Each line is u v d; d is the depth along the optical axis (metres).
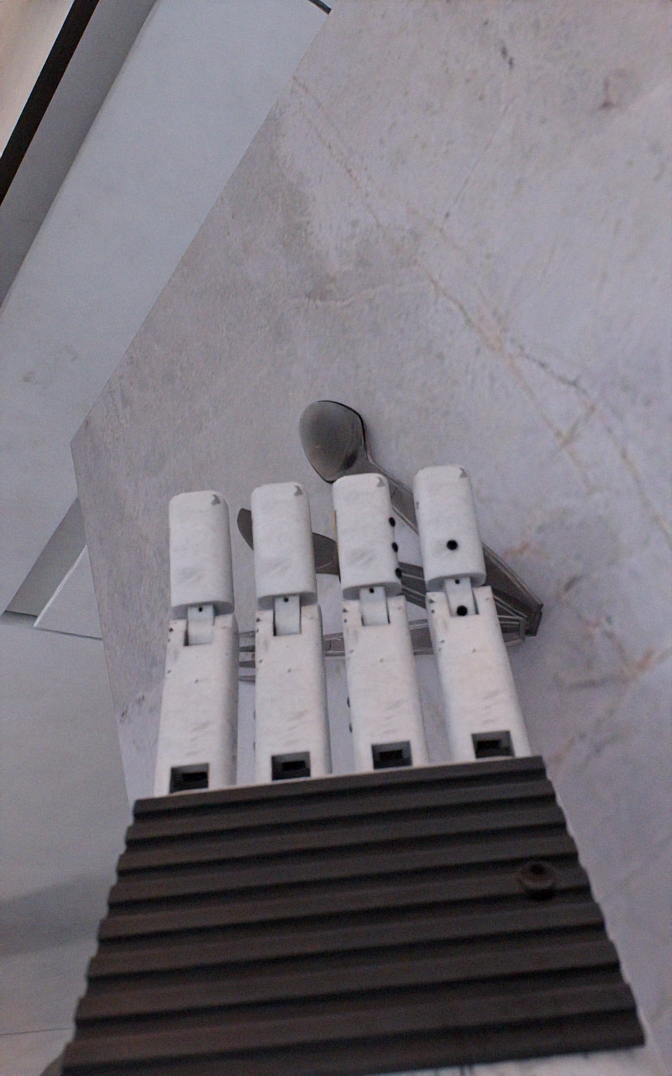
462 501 0.219
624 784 0.249
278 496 0.221
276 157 0.488
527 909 0.133
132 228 0.654
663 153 0.289
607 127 0.310
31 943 1.384
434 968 0.123
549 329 0.308
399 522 0.344
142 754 0.452
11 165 0.580
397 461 0.354
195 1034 0.118
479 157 0.358
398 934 0.129
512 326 0.322
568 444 0.291
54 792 1.121
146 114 0.603
